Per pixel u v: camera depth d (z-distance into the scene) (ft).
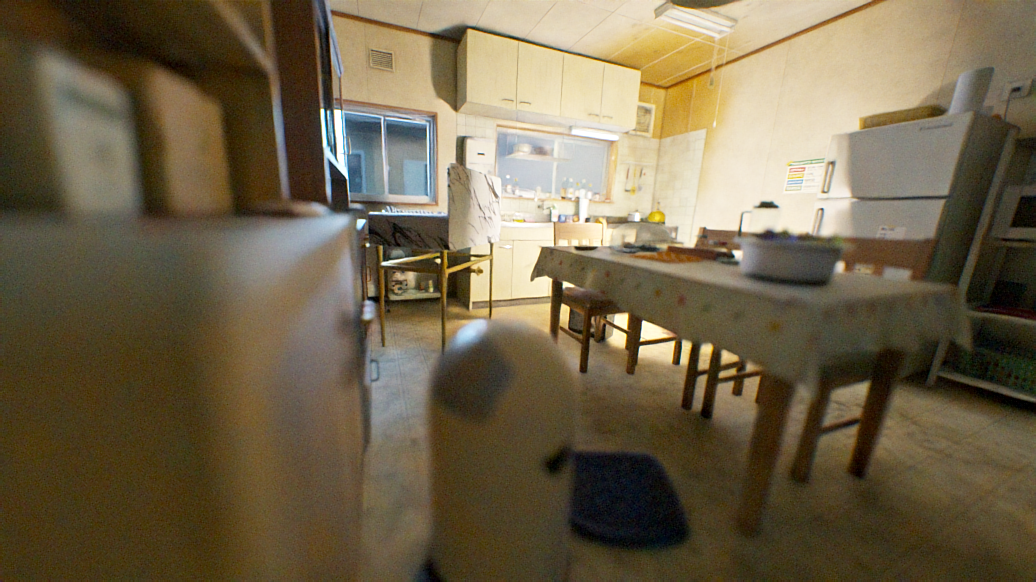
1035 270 5.763
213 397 0.515
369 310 3.934
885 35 7.292
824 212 6.760
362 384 3.638
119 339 0.459
